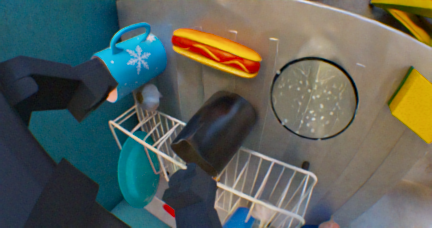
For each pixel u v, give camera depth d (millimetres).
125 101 504
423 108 128
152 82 419
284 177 361
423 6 181
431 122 125
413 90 131
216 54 257
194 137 234
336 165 278
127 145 381
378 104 191
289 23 210
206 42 255
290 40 222
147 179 450
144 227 511
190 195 69
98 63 61
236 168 386
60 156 343
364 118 213
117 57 270
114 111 477
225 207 570
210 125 253
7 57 180
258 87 287
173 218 531
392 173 215
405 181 412
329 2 775
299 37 214
